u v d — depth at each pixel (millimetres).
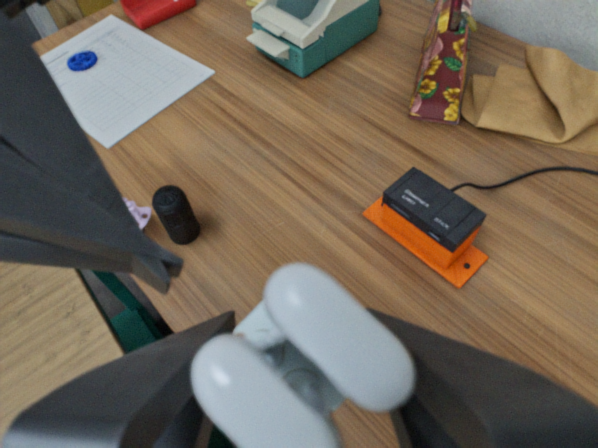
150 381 85
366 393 57
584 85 545
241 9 794
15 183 86
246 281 481
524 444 64
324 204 531
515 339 420
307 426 56
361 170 555
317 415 59
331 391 119
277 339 113
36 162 89
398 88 636
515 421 67
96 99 683
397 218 473
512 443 64
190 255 507
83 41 780
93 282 1359
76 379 85
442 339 105
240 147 597
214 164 584
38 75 92
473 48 672
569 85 539
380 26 726
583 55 646
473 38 686
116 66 728
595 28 611
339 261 485
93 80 712
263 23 643
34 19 1857
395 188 456
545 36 671
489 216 500
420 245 470
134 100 673
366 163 561
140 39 766
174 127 632
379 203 518
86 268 109
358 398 58
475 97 599
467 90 615
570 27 636
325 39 643
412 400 112
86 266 108
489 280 456
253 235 515
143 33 776
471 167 542
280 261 492
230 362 58
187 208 476
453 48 502
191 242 514
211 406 57
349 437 385
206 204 547
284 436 55
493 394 75
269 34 658
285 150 586
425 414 109
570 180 518
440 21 504
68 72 731
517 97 579
